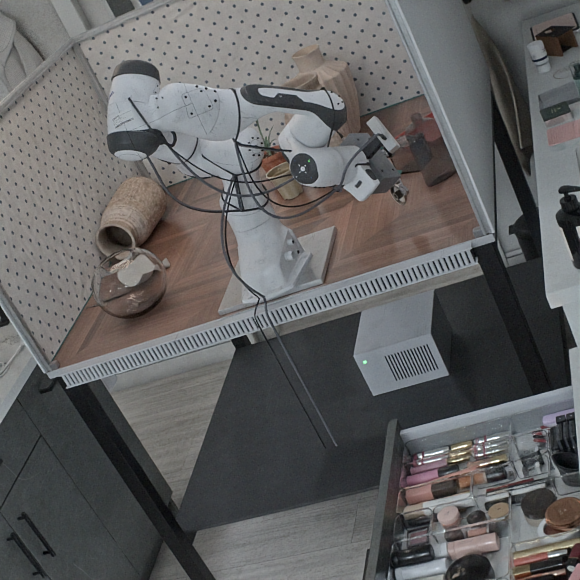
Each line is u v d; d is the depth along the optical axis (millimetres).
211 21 3353
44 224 2986
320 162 2324
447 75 2445
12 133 2965
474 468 2079
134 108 2203
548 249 2147
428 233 2516
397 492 2088
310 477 3039
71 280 3032
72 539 2936
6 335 3205
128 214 3201
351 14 3276
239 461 3267
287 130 2392
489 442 2138
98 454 3189
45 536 2827
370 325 3309
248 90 2257
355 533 3118
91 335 2857
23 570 2696
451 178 2730
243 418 3475
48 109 3192
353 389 3343
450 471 2112
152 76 2240
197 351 4406
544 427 2091
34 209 2959
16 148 2962
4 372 2950
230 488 3161
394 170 2497
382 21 3272
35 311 2817
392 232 2604
